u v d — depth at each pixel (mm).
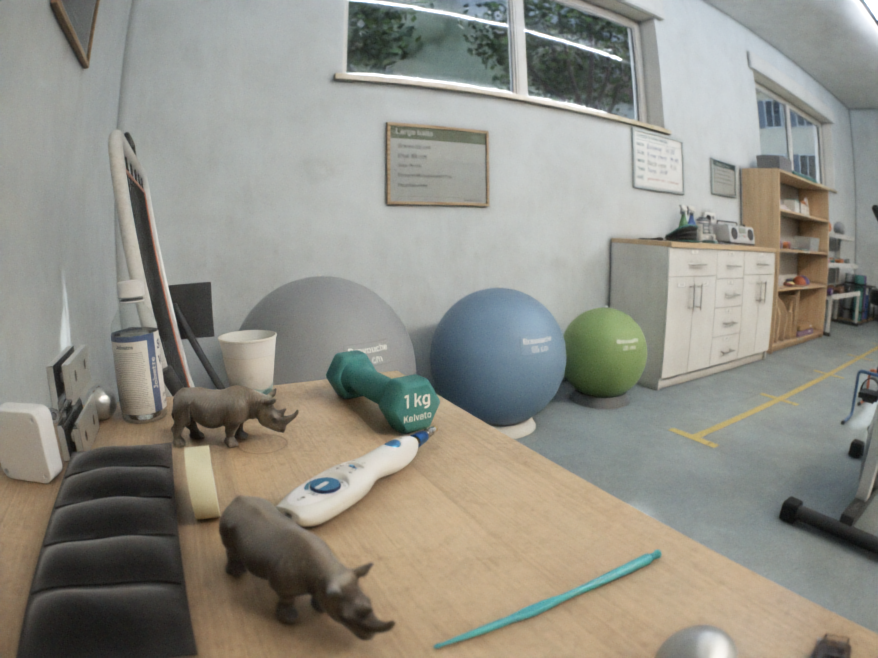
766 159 3803
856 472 1672
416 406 542
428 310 2819
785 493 1646
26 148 734
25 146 726
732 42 3738
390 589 293
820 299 4419
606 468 2057
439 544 343
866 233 5497
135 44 1914
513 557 324
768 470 1858
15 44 565
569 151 3060
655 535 334
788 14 3234
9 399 642
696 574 280
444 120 2673
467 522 372
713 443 2200
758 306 3465
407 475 450
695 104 3556
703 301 3095
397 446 451
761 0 3155
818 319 4463
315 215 2471
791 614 218
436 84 2579
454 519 376
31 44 648
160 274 1392
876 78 3844
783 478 1766
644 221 3438
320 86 2359
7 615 201
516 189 2935
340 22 2330
